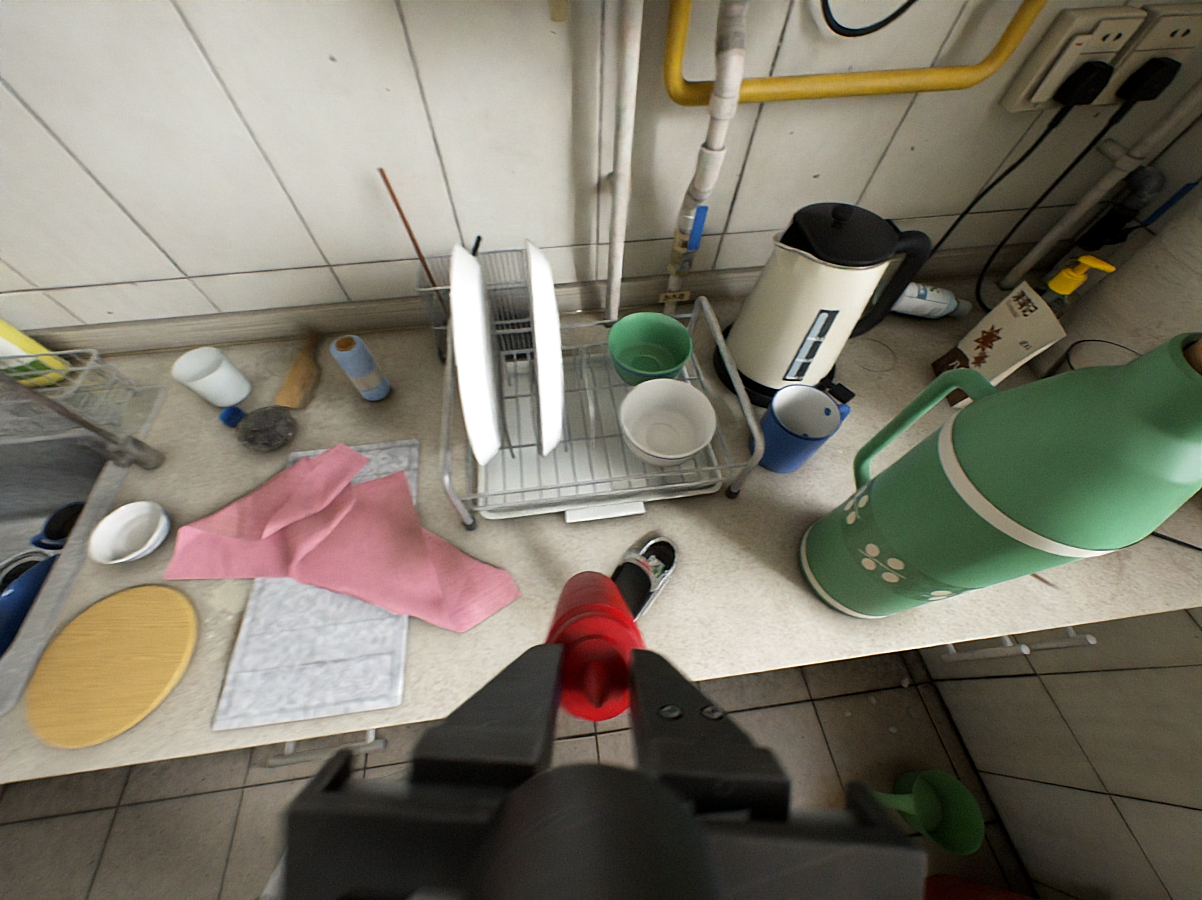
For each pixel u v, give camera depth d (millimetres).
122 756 406
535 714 137
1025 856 943
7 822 1002
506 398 576
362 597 465
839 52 473
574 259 652
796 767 1048
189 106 442
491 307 444
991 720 987
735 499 541
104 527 506
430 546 505
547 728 130
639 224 616
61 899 934
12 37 386
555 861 72
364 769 1051
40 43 391
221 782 1038
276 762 490
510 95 468
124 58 406
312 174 509
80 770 401
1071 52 471
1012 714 936
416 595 473
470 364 354
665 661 178
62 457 628
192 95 435
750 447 570
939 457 300
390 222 569
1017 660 913
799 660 446
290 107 453
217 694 432
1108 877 791
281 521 505
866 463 456
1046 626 462
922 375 645
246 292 630
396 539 507
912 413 384
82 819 1003
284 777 1042
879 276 468
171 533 521
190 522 528
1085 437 229
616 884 67
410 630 463
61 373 600
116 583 490
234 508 528
